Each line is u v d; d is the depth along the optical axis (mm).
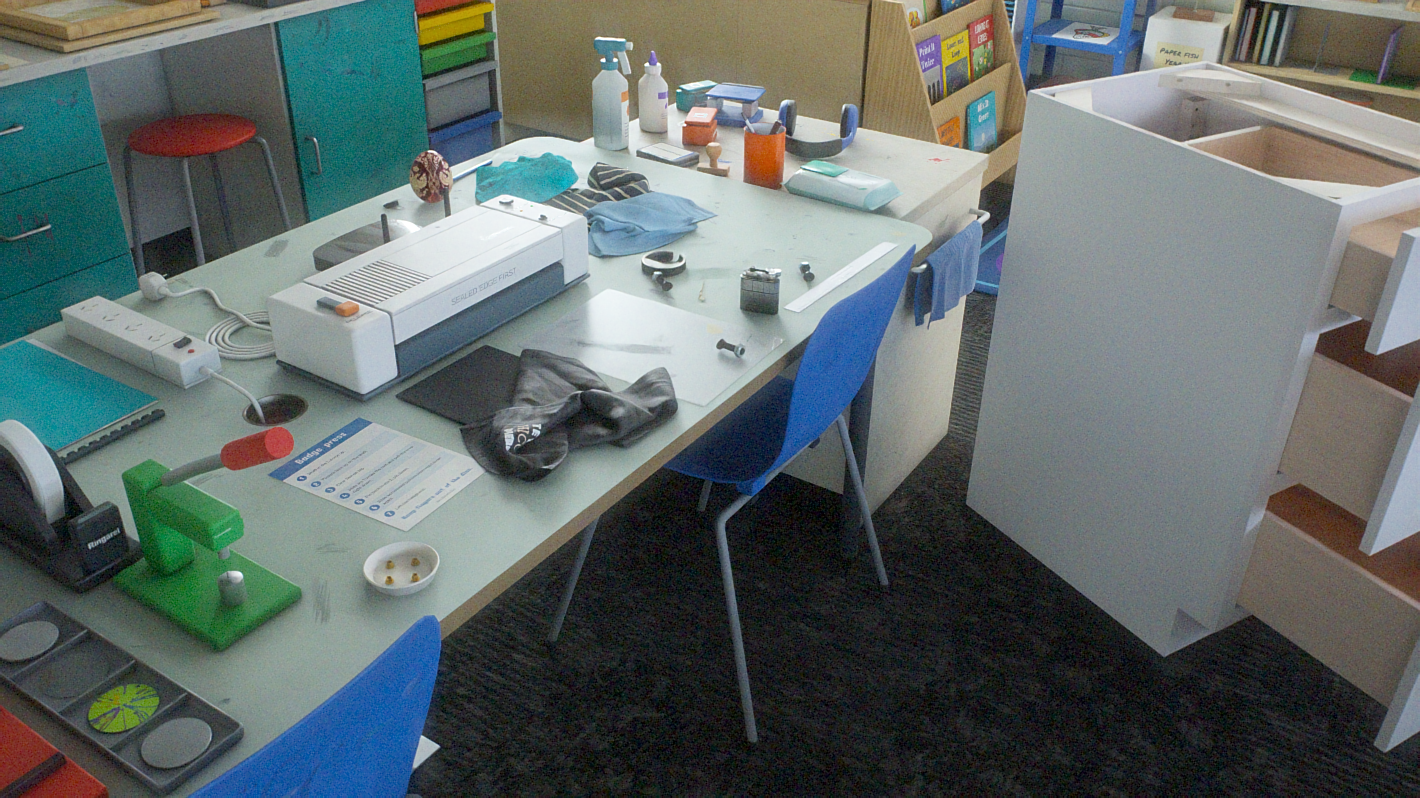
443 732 1921
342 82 3175
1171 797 1821
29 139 2518
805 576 2277
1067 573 2263
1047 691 2017
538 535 1264
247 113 3160
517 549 1242
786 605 2203
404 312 1501
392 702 1068
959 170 2328
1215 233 1783
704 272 1849
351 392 1496
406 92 3376
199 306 1728
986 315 3259
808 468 2411
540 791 1820
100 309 1632
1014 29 4605
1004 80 3960
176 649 1105
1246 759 1888
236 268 1844
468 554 1234
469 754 1882
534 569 2286
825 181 2124
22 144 2508
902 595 2232
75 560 1185
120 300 1743
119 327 1585
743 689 1866
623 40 2313
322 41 3081
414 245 1665
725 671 2051
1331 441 1744
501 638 2117
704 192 2150
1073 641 2126
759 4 3611
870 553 2341
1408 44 4215
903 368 2355
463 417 1460
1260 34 4313
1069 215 2034
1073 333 2095
